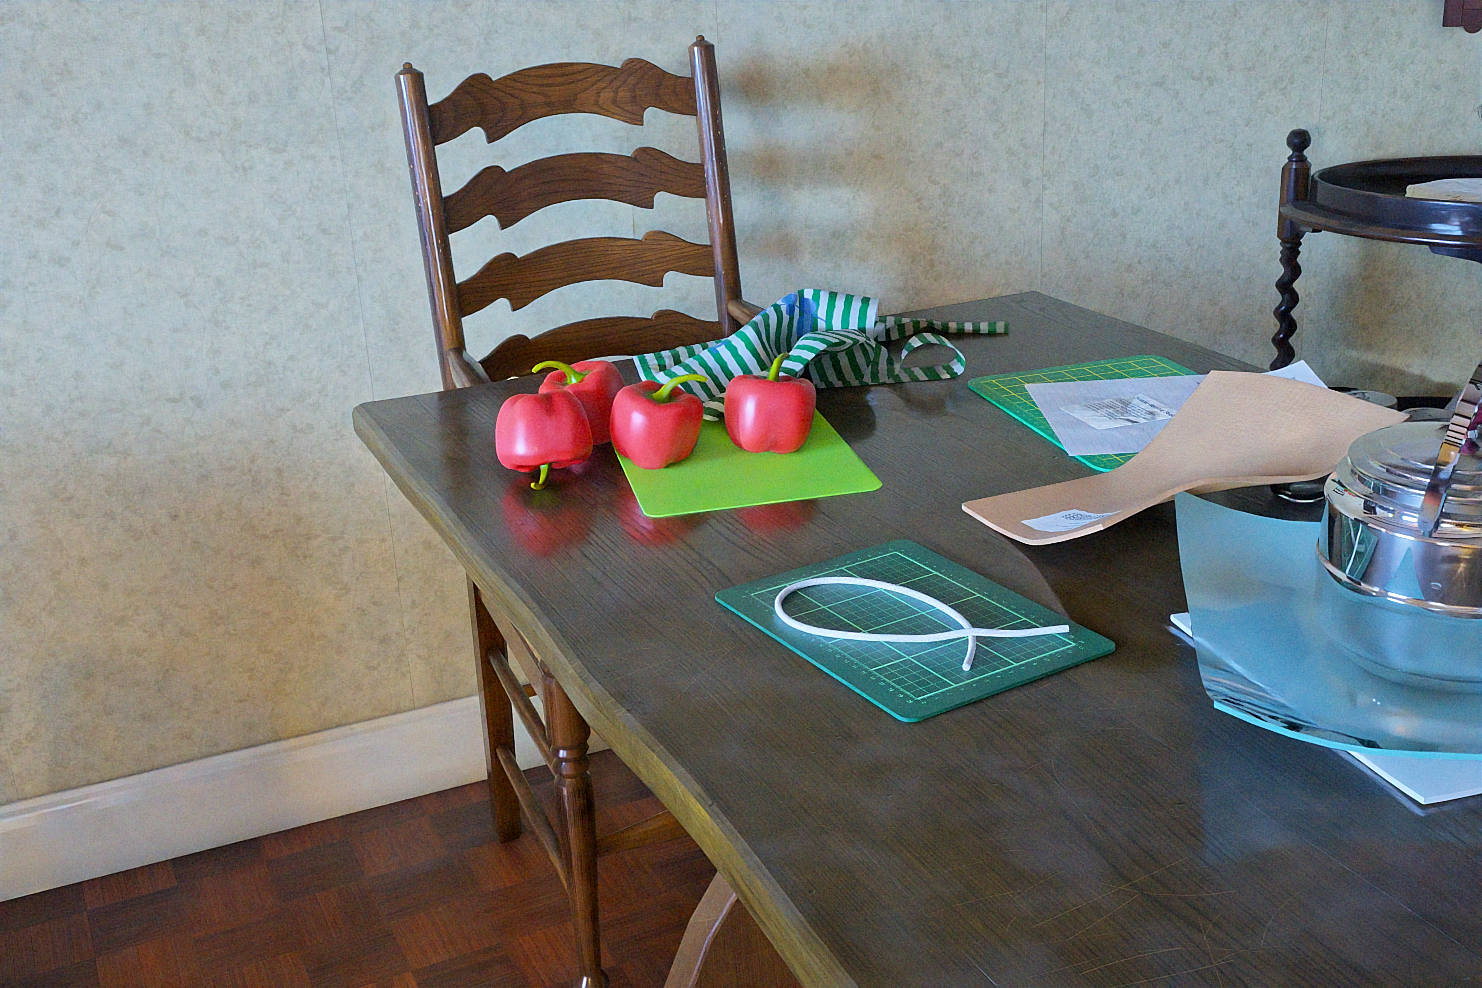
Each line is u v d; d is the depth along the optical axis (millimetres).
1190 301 2748
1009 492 1380
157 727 2267
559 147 2240
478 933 2118
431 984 2025
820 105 2374
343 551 2294
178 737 2283
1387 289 2911
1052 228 2595
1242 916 820
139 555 2185
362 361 2223
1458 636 967
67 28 1962
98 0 1965
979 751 982
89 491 2134
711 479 1439
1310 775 941
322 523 2270
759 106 2337
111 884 2266
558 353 2167
